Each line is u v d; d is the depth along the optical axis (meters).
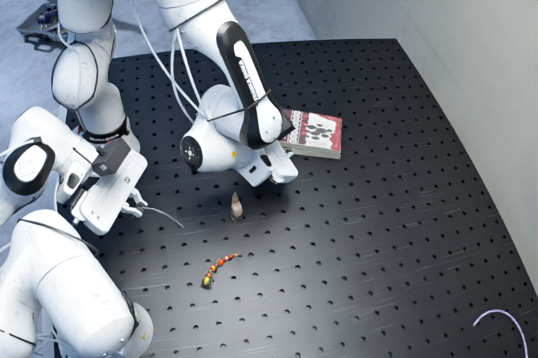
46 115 0.697
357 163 1.124
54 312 0.462
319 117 1.160
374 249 0.971
